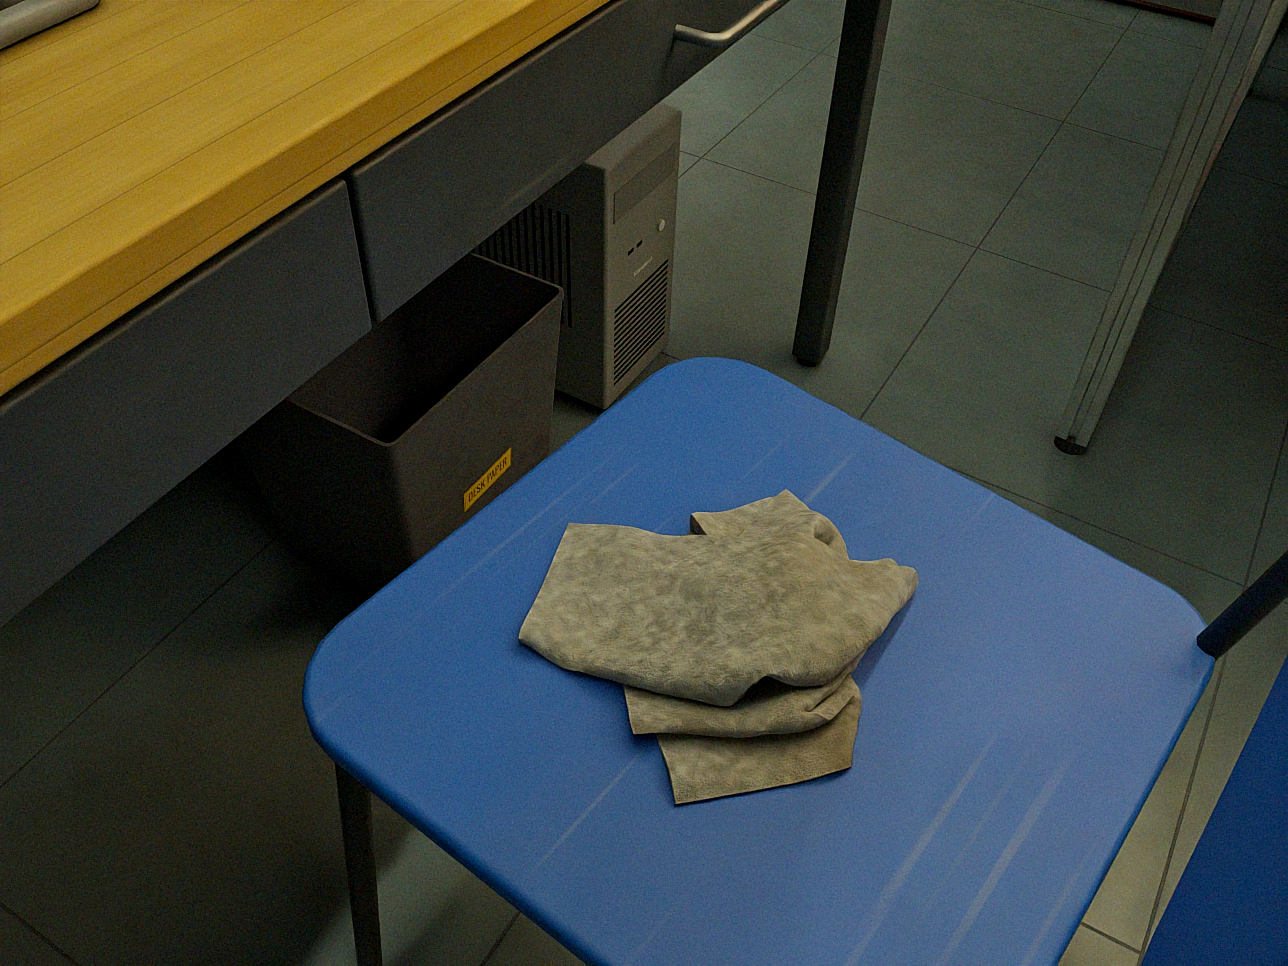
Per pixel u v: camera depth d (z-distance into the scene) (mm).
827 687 609
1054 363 1573
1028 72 2214
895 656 651
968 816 581
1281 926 258
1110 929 1007
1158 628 670
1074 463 1433
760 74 2169
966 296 1678
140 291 452
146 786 1080
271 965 965
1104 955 990
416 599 670
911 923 540
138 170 473
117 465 482
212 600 1240
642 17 724
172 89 525
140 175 470
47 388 434
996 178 1922
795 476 751
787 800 585
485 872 556
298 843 1044
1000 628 667
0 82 527
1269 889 280
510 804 579
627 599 659
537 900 543
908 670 644
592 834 568
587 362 1419
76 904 996
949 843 570
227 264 493
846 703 606
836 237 1392
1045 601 682
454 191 620
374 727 608
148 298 459
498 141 638
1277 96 2183
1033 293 1689
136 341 465
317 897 1009
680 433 778
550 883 549
